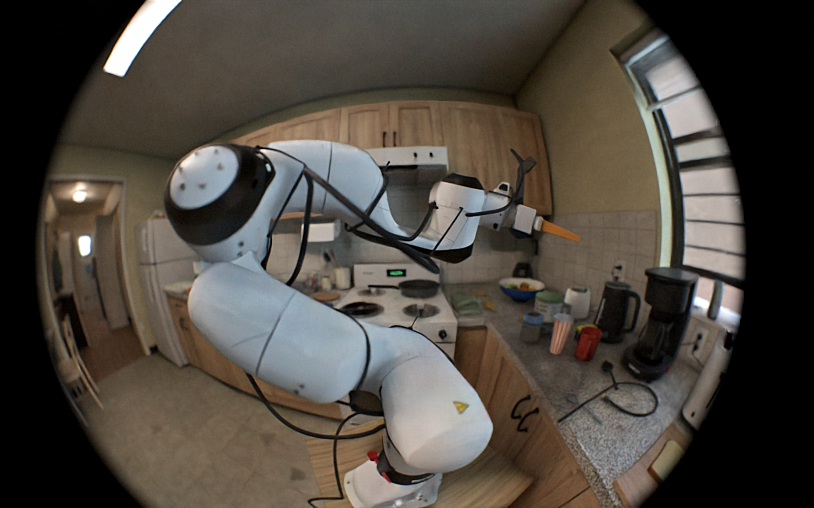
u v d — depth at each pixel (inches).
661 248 11.00
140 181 41.44
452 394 6.34
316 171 8.73
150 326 47.90
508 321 30.55
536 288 39.91
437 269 8.45
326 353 6.36
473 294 45.49
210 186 4.39
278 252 62.22
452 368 8.41
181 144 51.25
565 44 15.76
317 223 48.78
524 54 27.14
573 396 11.04
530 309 33.96
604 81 12.60
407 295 51.53
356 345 7.17
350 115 42.56
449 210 14.02
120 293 50.26
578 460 5.00
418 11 20.78
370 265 56.46
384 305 42.08
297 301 7.18
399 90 51.89
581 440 6.20
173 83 19.13
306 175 7.86
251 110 50.65
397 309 39.65
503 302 39.62
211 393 41.19
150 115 23.21
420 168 39.97
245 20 14.04
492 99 49.05
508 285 41.96
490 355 31.35
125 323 50.45
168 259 48.41
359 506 7.34
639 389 6.36
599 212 25.52
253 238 7.24
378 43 31.66
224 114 46.55
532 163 13.84
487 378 30.93
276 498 15.58
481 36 25.57
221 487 11.79
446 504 7.27
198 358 46.00
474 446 4.58
